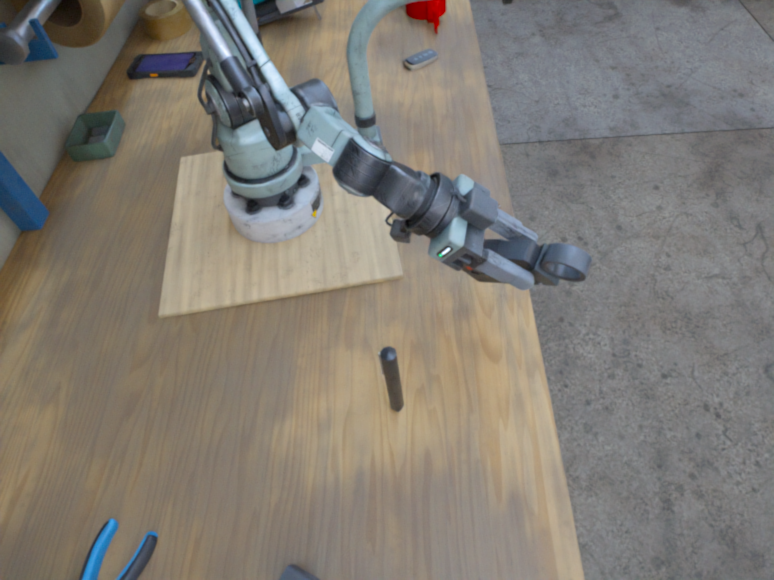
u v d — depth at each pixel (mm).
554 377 1627
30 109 926
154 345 724
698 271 1813
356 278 752
